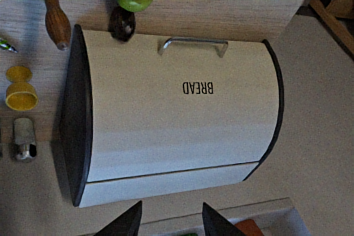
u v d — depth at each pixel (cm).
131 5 47.7
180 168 64.0
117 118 52.7
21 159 61.7
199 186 73.0
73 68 55.7
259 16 64.9
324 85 134.0
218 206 81.1
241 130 64.5
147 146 56.7
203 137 61.2
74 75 55.3
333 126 118.4
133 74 53.9
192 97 58.3
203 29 62.9
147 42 57.5
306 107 120.2
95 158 53.7
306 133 110.7
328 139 112.7
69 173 63.7
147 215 73.3
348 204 96.7
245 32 67.1
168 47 58.7
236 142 65.3
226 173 72.0
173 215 75.4
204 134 61.0
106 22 55.1
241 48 66.2
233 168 71.0
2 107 62.6
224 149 65.1
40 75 59.4
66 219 66.9
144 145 56.4
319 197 94.5
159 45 58.2
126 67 53.6
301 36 154.4
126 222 19.7
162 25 59.1
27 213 65.1
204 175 69.2
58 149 75.9
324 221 89.6
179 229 74.0
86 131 50.6
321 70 140.8
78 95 53.6
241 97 62.9
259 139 67.6
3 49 52.3
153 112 55.2
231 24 64.2
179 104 57.2
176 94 56.9
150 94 54.8
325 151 108.2
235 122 63.1
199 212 78.2
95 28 55.4
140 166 58.9
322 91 130.6
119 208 72.1
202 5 58.5
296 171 97.9
